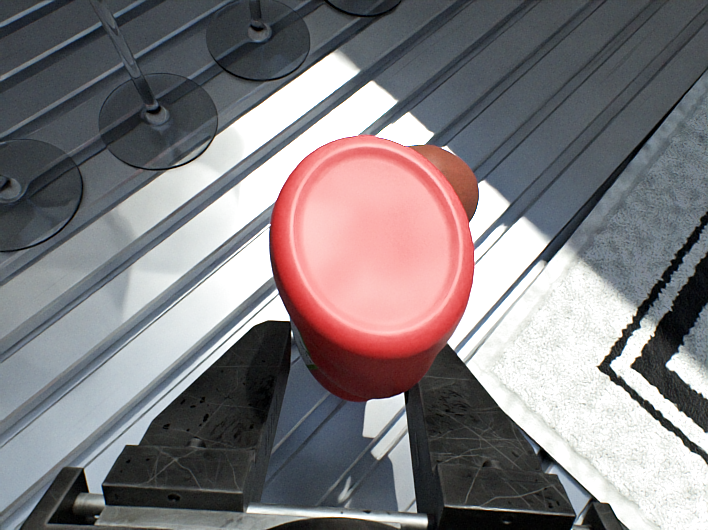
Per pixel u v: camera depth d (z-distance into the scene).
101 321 0.245
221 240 0.267
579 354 0.266
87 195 0.266
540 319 0.271
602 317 0.276
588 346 0.269
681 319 0.281
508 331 0.266
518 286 0.293
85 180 0.269
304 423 0.252
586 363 0.265
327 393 0.247
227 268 0.262
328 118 0.302
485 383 0.255
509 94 0.326
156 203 0.270
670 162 0.319
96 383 0.235
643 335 0.275
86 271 0.252
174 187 0.274
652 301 0.283
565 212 0.301
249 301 0.261
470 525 0.118
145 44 0.304
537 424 0.251
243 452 0.122
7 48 0.290
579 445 0.250
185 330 0.248
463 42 0.337
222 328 0.260
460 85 0.324
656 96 0.342
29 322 0.242
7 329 0.238
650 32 0.362
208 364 0.244
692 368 0.272
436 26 0.354
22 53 0.291
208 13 0.319
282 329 0.184
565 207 0.302
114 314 0.247
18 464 0.220
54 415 0.228
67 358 0.237
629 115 0.333
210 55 0.307
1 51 0.289
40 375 0.233
